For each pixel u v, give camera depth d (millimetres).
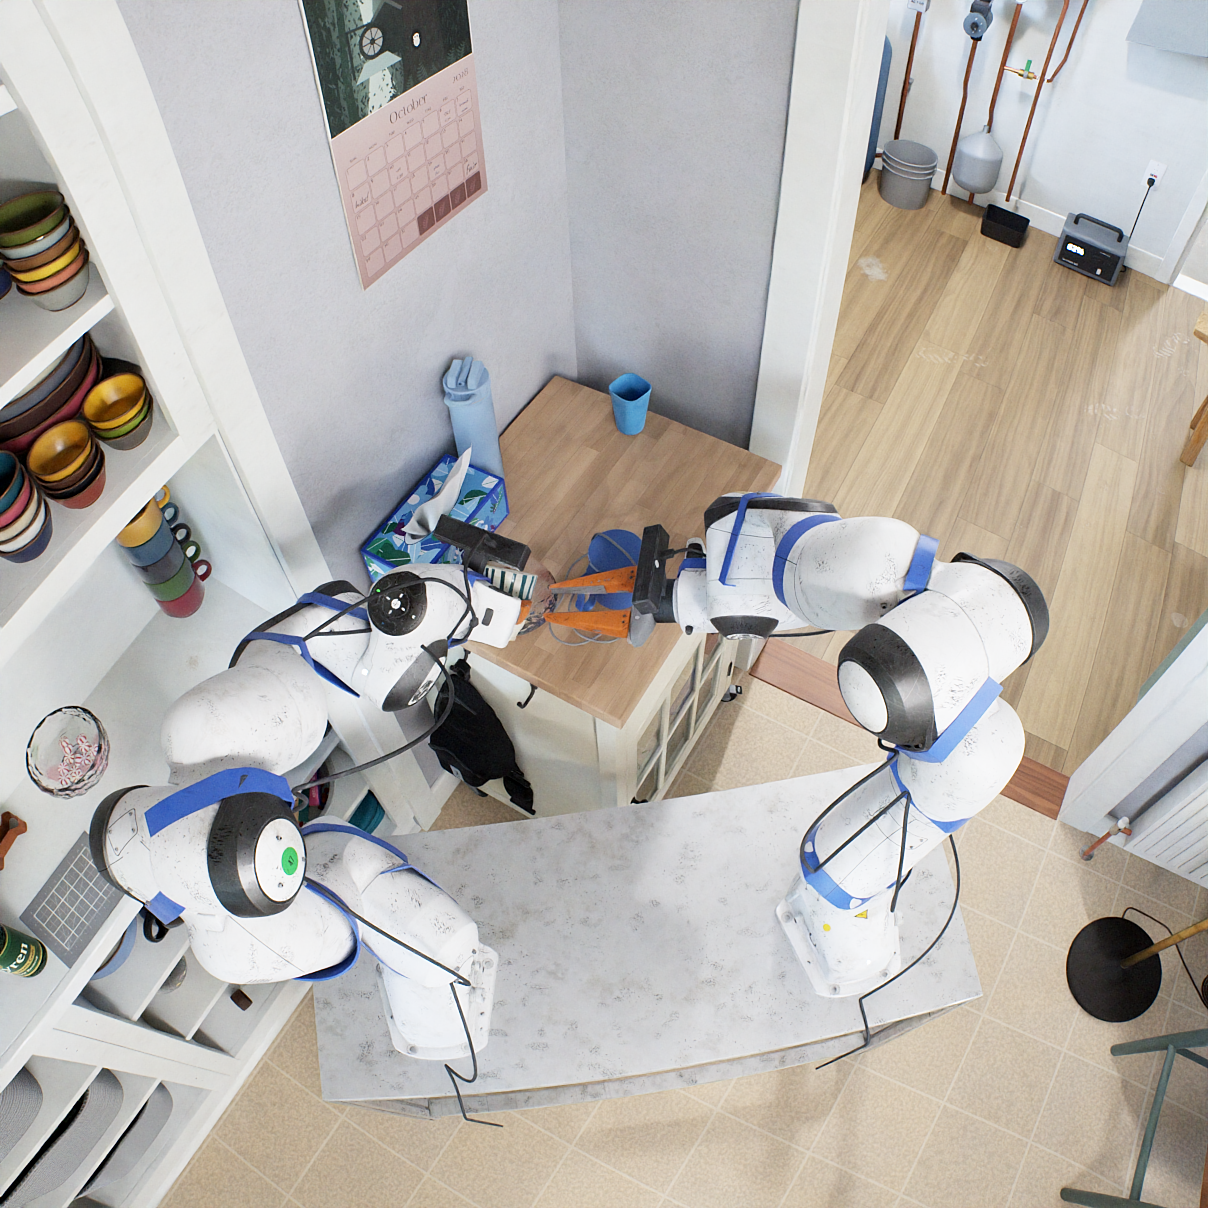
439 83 1077
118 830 685
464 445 1497
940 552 2586
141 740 1331
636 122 1326
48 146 661
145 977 1382
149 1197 1607
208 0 729
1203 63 2740
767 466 1628
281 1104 1764
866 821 950
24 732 1259
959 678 747
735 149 1278
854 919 1195
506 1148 1728
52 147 664
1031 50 3008
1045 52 2985
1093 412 2924
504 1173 1695
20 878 1192
